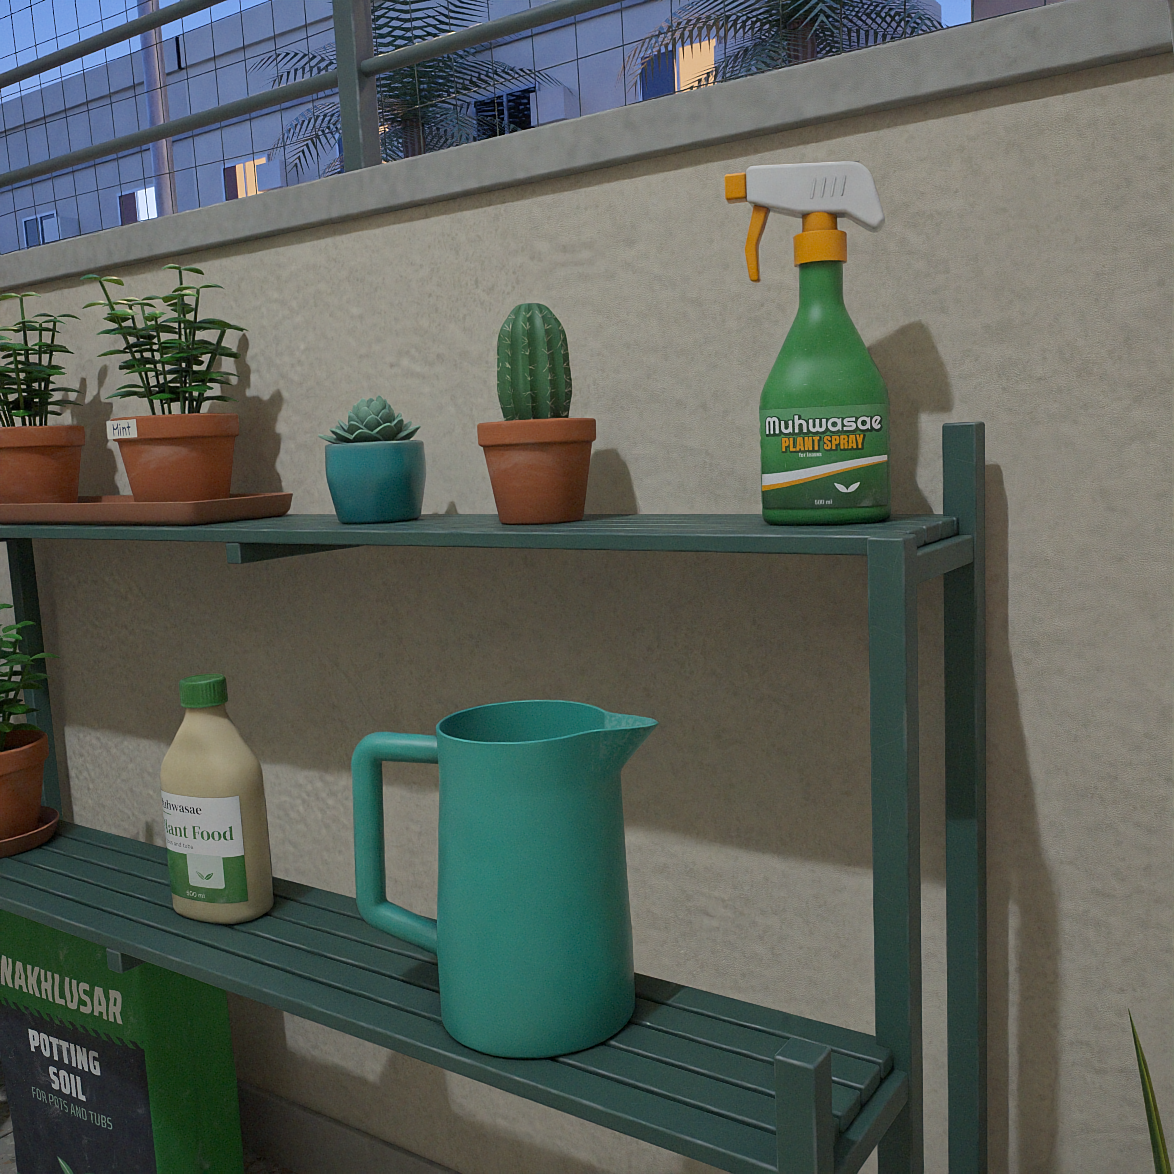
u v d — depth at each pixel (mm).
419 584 1077
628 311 910
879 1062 662
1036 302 738
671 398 898
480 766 669
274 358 1147
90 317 1310
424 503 1060
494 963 674
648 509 924
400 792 1129
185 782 885
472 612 1044
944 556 692
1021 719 779
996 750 791
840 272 718
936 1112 853
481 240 982
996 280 750
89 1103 1143
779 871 901
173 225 1188
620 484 936
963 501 740
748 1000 933
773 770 892
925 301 778
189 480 1069
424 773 1106
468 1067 683
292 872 1239
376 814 743
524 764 663
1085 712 755
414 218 1021
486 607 1034
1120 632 736
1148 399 709
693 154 860
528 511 840
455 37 1058
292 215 1089
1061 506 746
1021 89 726
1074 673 756
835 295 716
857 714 846
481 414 1008
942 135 757
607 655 966
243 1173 1206
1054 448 744
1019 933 800
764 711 889
